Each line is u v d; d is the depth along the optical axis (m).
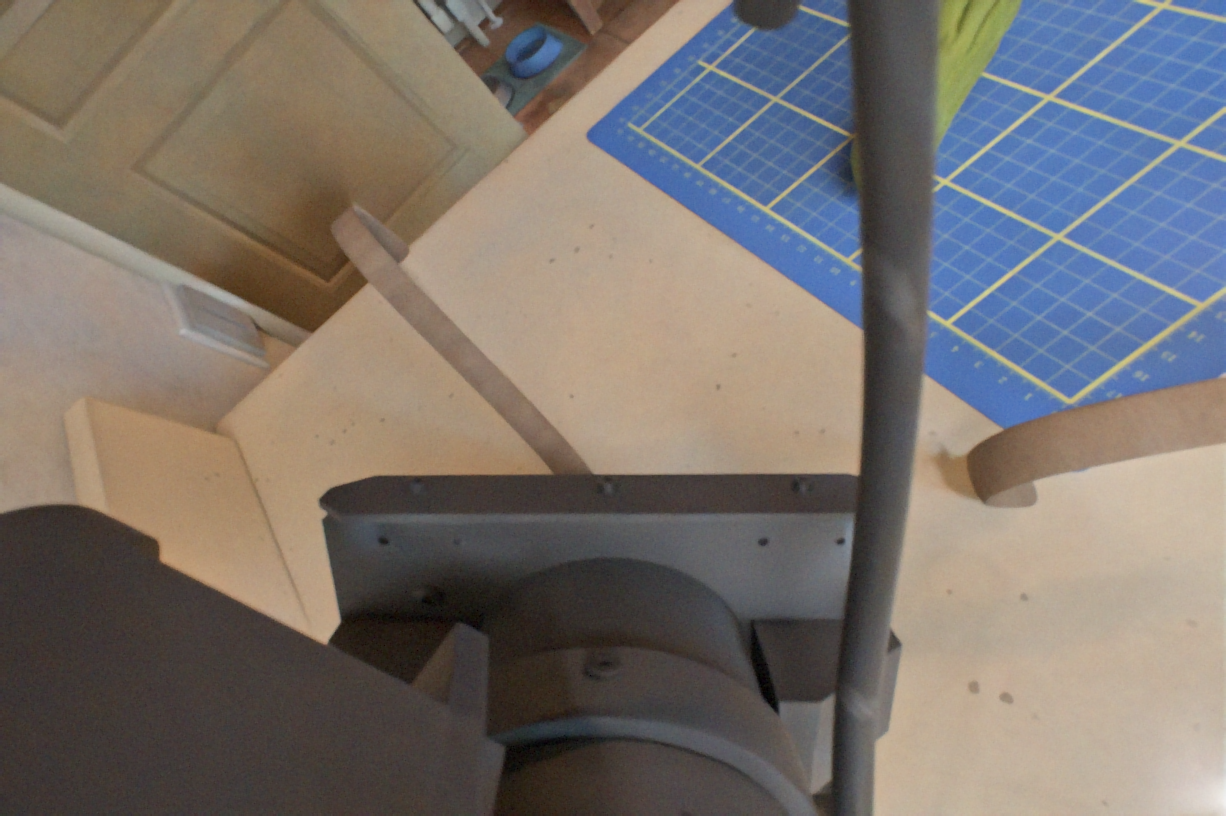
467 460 0.334
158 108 1.189
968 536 0.225
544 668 0.102
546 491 0.136
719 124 0.337
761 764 0.092
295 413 0.408
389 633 0.140
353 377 0.396
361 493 0.137
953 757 0.205
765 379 0.278
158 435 0.368
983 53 0.258
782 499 0.130
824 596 0.140
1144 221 0.233
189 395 0.464
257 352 0.571
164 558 0.303
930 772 0.206
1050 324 0.234
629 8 1.838
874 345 0.060
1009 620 0.211
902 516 0.072
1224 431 0.160
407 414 0.364
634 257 0.333
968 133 0.274
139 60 1.137
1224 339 0.211
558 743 0.090
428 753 0.062
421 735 0.064
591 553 0.138
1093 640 0.200
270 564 0.353
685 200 0.328
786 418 0.268
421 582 0.142
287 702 0.058
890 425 0.064
